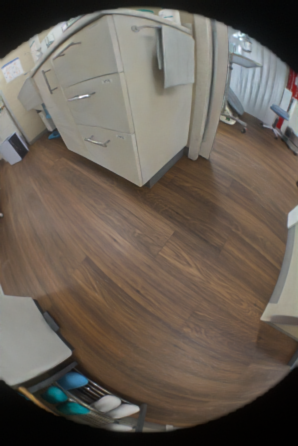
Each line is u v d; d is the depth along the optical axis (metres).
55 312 0.526
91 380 0.316
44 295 0.569
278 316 0.268
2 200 1.016
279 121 1.010
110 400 0.182
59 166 1.023
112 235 0.692
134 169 0.576
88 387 0.277
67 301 0.556
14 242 0.743
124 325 0.494
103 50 0.130
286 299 0.289
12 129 1.154
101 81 0.245
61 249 0.685
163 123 0.486
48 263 0.654
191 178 0.798
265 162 0.835
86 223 0.738
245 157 0.864
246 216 0.650
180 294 0.536
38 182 0.983
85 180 0.886
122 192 0.800
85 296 0.567
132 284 0.580
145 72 0.239
